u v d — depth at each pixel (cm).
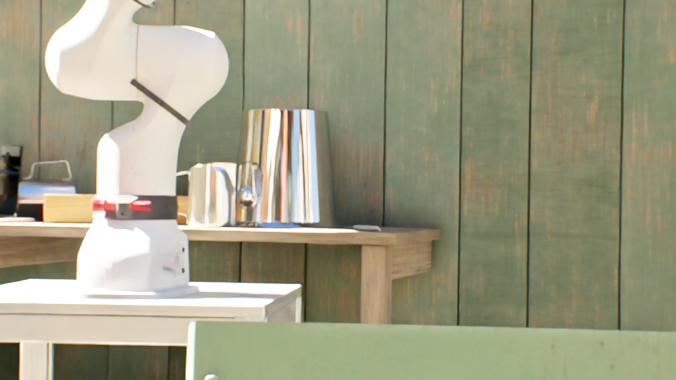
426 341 94.4
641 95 233.6
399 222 245.7
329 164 232.5
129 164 184.3
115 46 183.6
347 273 248.5
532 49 239.0
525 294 239.0
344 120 248.8
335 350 94.7
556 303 237.4
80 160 264.1
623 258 234.3
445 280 243.2
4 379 268.3
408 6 245.5
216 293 187.5
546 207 238.0
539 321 238.2
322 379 94.6
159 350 259.0
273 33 252.8
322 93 250.1
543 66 238.3
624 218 234.3
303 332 95.0
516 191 239.6
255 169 228.2
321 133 230.8
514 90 239.8
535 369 93.6
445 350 94.2
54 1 265.8
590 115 235.9
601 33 235.5
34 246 245.9
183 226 227.4
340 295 248.8
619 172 234.5
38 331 171.3
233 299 177.3
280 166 226.8
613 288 234.6
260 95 253.5
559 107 237.5
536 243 238.5
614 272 234.6
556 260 237.4
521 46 239.5
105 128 262.6
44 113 266.3
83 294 175.0
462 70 242.7
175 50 185.1
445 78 243.4
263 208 226.7
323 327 95.0
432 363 94.2
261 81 253.5
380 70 246.9
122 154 184.4
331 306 249.3
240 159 231.8
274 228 222.9
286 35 252.1
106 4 182.0
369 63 247.5
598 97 235.6
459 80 242.7
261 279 253.2
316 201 228.4
